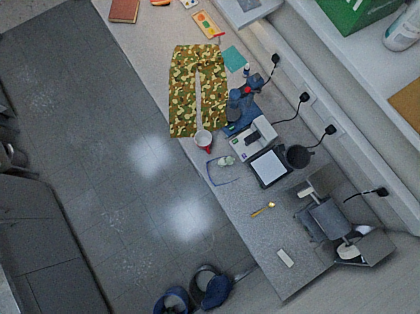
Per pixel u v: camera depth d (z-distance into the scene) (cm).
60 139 232.7
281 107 138.3
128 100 240.4
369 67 57.7
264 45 119.4
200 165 131.7
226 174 130.4
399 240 107.9
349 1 53.6
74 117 237.5
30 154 230.0
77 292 167.7
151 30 151.3
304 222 117.8
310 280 118.1
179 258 207.0
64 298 154.0
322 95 104.9
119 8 151.5
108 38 256.7
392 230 119.9
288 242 122.1
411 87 49.0
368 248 98.8
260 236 123.0
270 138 118.7
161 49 148.2
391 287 84.0
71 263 179.3
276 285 117.9
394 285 84.0
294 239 122.4
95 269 206.3
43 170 226.3
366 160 100.1
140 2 156.2
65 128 235.1
